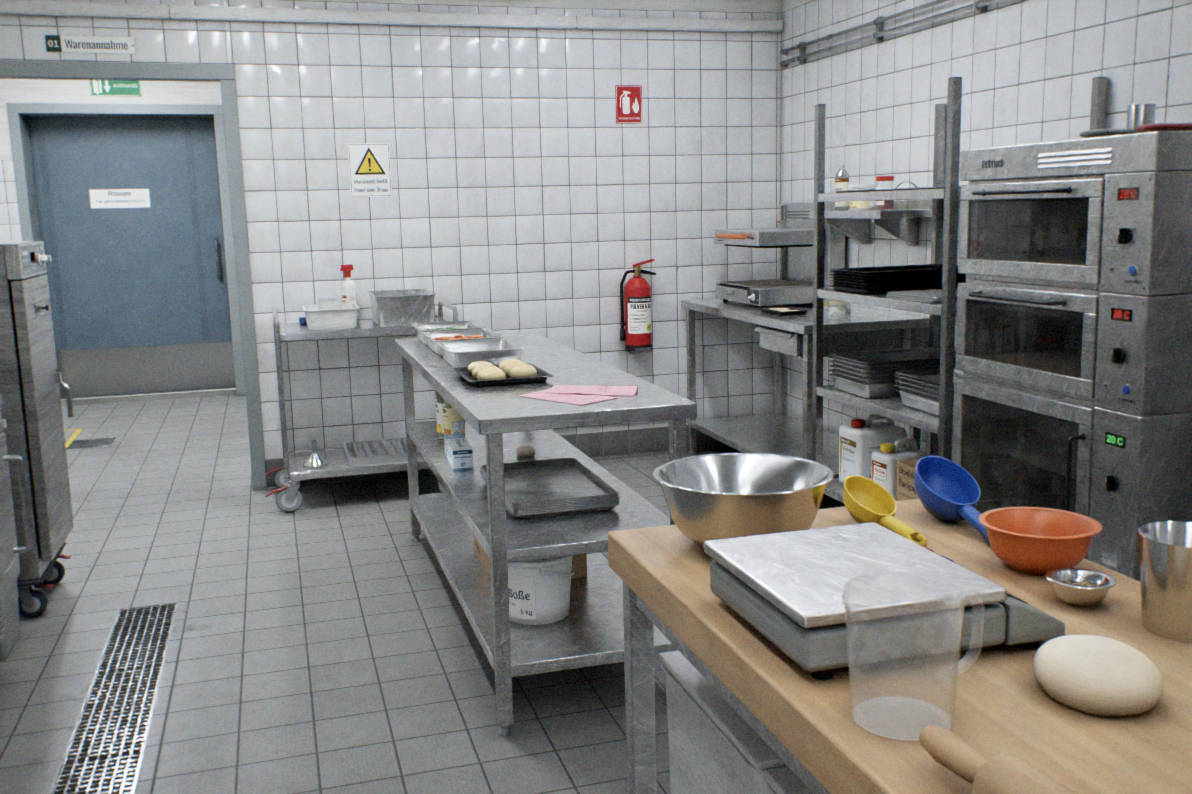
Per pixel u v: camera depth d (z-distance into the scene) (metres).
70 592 4.376
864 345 5.132
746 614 1.359
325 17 5.628
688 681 1.690
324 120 5.736
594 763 2.923
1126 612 1.412
